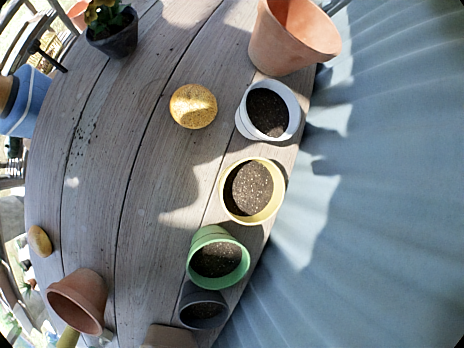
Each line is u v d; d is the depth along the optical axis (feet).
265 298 0.800
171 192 0.810
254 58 0.824
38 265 0.499
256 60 0.824
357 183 0.564
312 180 0.853
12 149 1.321
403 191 0.356
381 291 0.298
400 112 0.429
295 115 0.736
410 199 0.326
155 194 0.787
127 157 0.737
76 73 0.583
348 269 0.474
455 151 0.177
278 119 0.766
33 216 0.521
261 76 0.909
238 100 0.878
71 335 0.423
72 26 1.464
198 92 0.705
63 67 0.498
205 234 0.716
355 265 0.465
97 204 0.694
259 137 0.709
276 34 0.521
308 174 0.895
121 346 0.689
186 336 0.765
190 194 0.838
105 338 0.541
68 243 0.624
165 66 0.752
